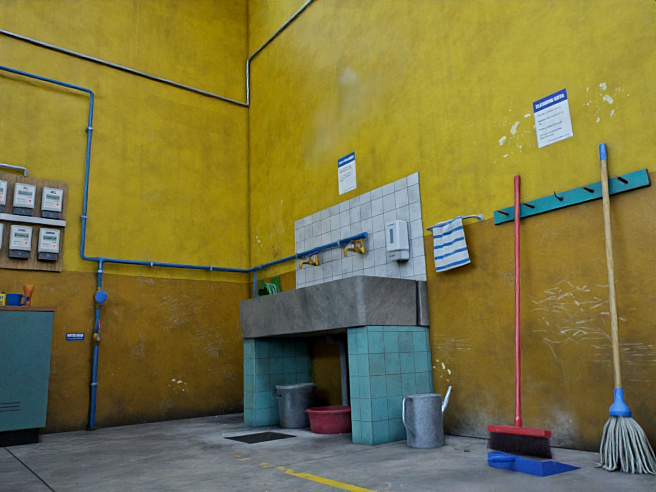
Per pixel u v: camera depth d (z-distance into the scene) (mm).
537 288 2409
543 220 2419
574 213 2304
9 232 3488
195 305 4229
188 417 4019
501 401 2500
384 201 3285
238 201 4670
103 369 3705
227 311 4397
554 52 2459
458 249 2684
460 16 2946
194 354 4145
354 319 2645
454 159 2878
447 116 2950
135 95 4250
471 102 2823
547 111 2456
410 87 3212
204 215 4433
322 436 2847
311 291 2952
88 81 4031
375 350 2625
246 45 5064
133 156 4141
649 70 2113
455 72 2934
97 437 3161
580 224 2278
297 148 4180
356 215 3492
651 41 2118
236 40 4999
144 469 2147
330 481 1810
